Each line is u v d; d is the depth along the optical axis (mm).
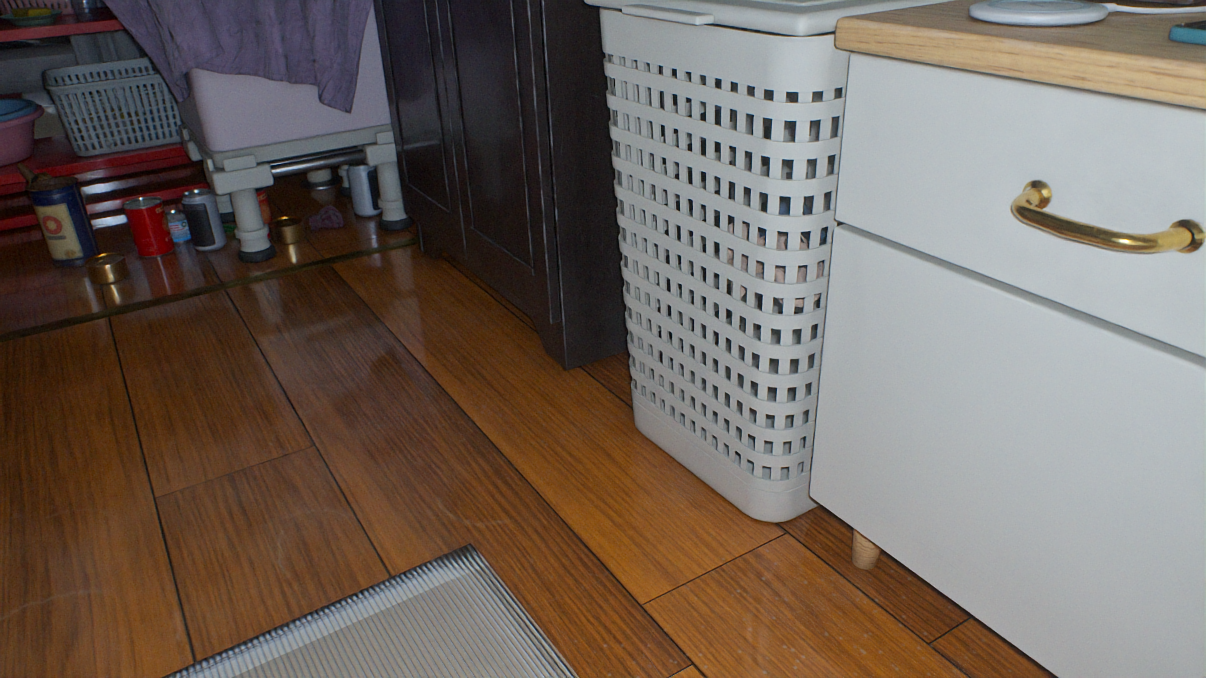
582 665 823
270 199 2136
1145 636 602
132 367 1388
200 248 1820
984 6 631
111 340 1476
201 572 957
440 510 1038
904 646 829
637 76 908
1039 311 603
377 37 1712
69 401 1300
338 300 1587
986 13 612
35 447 1192
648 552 959
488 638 847
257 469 1126
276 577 946
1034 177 579
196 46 1484
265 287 1652
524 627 860
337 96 1636
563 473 1094
